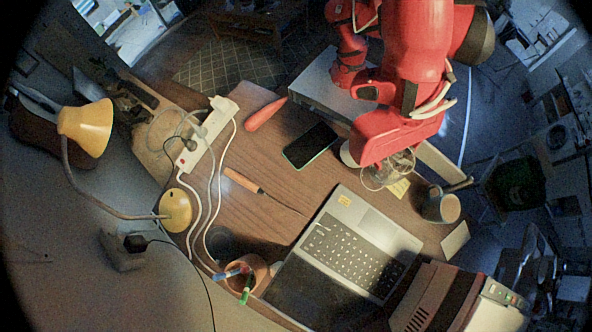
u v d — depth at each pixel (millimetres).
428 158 482
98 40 868
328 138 495
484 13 100
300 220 457
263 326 377
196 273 422
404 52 152
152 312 198
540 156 504
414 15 111
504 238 1088
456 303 227
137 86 819
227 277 344
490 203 739
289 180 479
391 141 264
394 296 405
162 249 399
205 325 265
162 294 259
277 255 437
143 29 1930
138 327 146
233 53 1523
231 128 515
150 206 547
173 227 431
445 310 241
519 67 1786
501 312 163
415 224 450
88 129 157
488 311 169
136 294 203
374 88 212
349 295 364
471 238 432
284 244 443
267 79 1424
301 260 401
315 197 469
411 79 169
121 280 198
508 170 623
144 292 224
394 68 176
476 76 1533
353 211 448
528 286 312
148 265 300
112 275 187
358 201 454
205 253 434
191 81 1455
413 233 444
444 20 103
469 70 1547
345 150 449
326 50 823
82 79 412
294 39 1553
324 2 1453
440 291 290
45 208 106
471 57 153
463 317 190
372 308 353
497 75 1594
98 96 509
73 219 176
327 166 487
